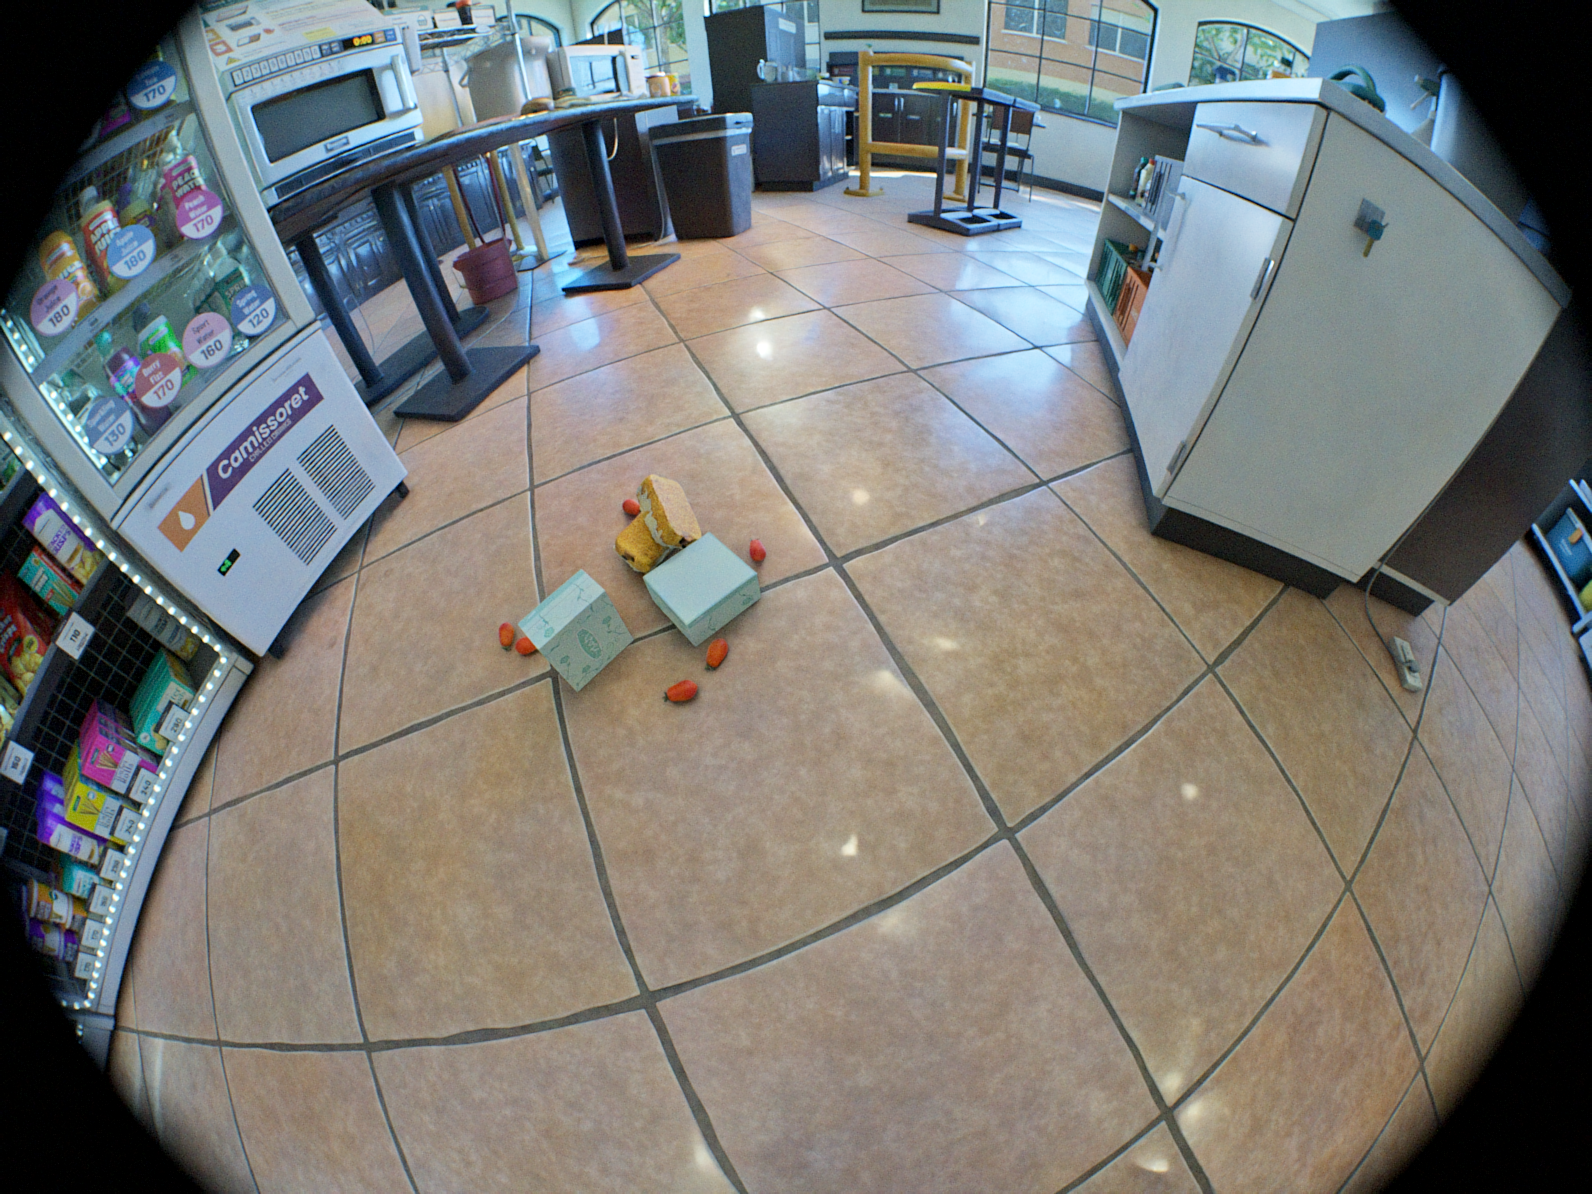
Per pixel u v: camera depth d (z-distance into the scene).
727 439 0.937
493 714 0.609
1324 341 0.352
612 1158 0.278
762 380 1.070
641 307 1.439
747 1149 0.296
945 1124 0.302
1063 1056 0.329
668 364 1.153
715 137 1.542
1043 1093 0.306
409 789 0.537
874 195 2.670
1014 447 0.898
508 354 1.265
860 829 0.514
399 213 0.760
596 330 1.354
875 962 0.423
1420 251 0.177
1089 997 0.365
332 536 0.733
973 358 1.126
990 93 1.362
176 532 0.398
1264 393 0.457
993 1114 0.301
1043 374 1.082
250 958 0.330
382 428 1.165
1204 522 0.677
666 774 0.560
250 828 0.461
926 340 1.182
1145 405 0.750
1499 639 0.478
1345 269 0.270
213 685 0.538
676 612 0.630
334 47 0.286
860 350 1.147
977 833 0.499
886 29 2.927
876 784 0.544
